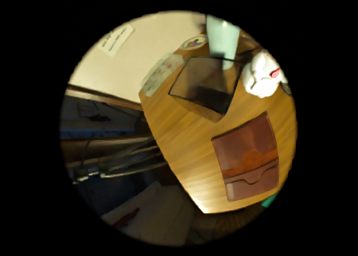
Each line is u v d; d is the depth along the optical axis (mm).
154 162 1282
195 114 134
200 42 105
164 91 180
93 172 114
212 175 110
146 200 731
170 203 632
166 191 888
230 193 80
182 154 147
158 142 186
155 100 199
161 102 184
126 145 689
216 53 65
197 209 729
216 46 51
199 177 124
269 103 52
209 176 113
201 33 102
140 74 214
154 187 1074
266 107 57
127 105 289
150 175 1395
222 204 83
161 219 370
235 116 94
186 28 88
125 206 439
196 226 387
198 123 131
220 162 104
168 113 170
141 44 104
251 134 75
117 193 1438
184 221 445
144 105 233
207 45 103
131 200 583
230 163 92
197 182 125
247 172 71
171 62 174
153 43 118
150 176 1399
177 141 155
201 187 118
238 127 91
